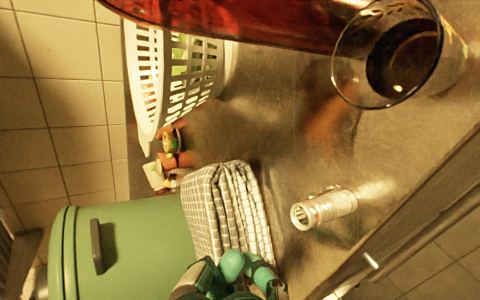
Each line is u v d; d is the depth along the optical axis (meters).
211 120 0.419
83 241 0.385
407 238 0.711
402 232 0.606
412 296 1.010
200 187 0.317
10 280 0.744
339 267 0.217
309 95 0.221
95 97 0.679
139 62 0.432
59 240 0.369
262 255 0.291
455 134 0.133
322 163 0.217
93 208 0.462
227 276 0.201
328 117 0.205
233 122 0.352
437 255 0.913
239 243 0.285
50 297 0.336
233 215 0.284
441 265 0.906
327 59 0.200
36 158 0.710
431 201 0.480
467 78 0.126
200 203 0.324
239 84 0.325
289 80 0.241
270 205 0.295
